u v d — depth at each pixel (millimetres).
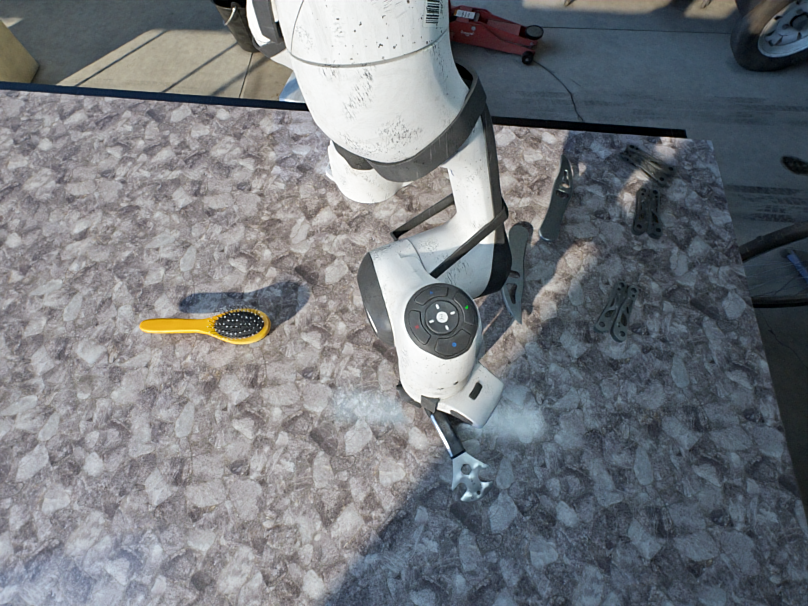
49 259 777
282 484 625
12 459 639
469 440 650
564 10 2383
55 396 677
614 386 683
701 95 2118
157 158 872
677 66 2201
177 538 597
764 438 651
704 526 603
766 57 2099
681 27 2325
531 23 2338
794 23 1957
